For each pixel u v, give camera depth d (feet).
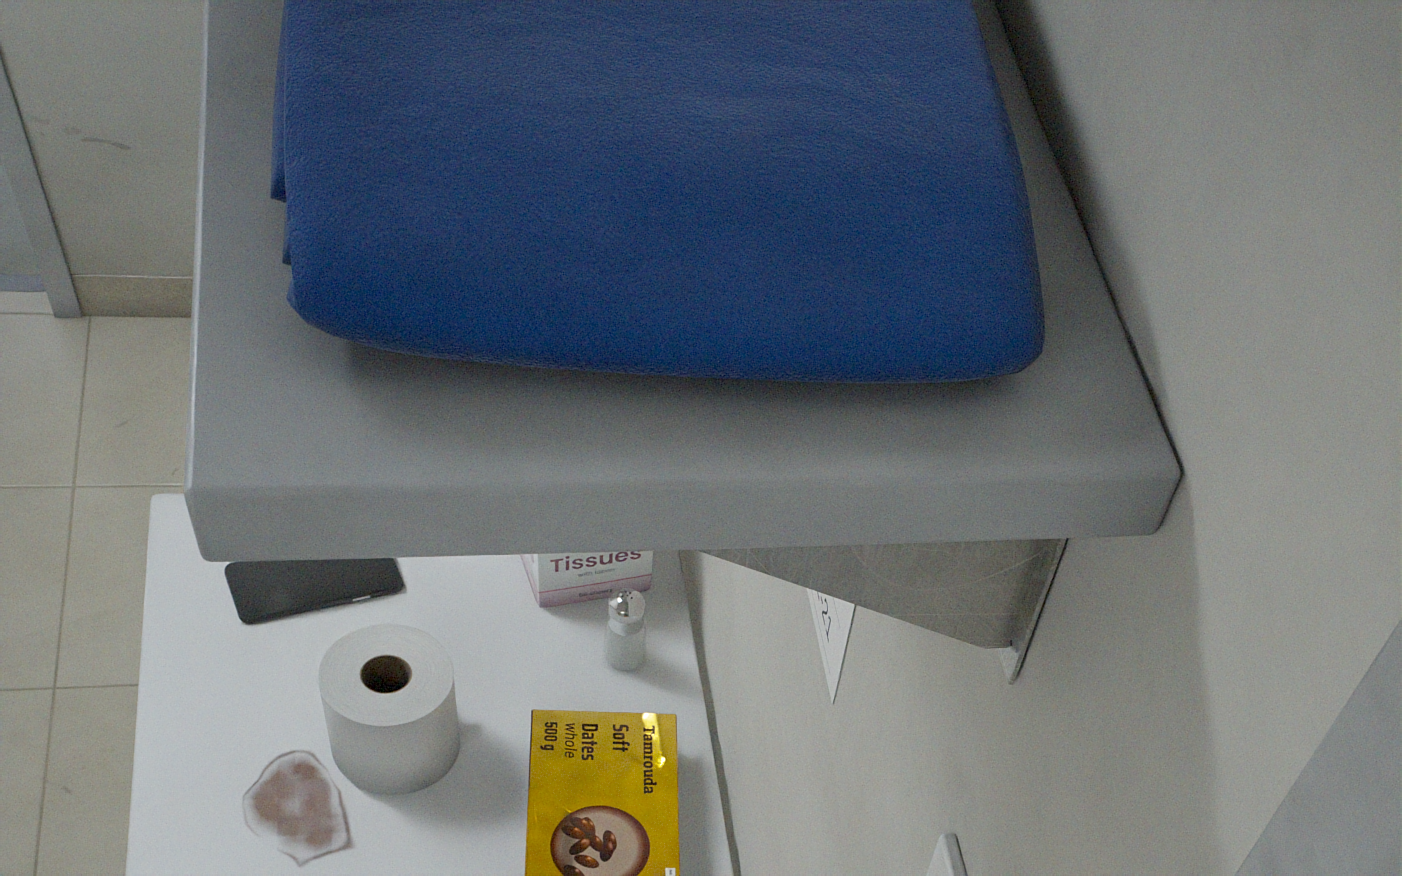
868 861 3.094
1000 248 1.611
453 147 1.538
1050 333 1.703
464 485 1.469
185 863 4.379
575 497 1.496
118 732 7.429
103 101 7.951
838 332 1.558
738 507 1.542
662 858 4.391
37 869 6.986
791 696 3.740
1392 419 1.262
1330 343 1.344
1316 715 1.404
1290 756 1.453
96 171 8.236
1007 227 1.621
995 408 1.626
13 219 9.237
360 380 1.524
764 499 1.539
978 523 1.618
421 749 4.465
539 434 1.517
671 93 1.628
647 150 1.573
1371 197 1.273
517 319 1.506
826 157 1.608
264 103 1.734
